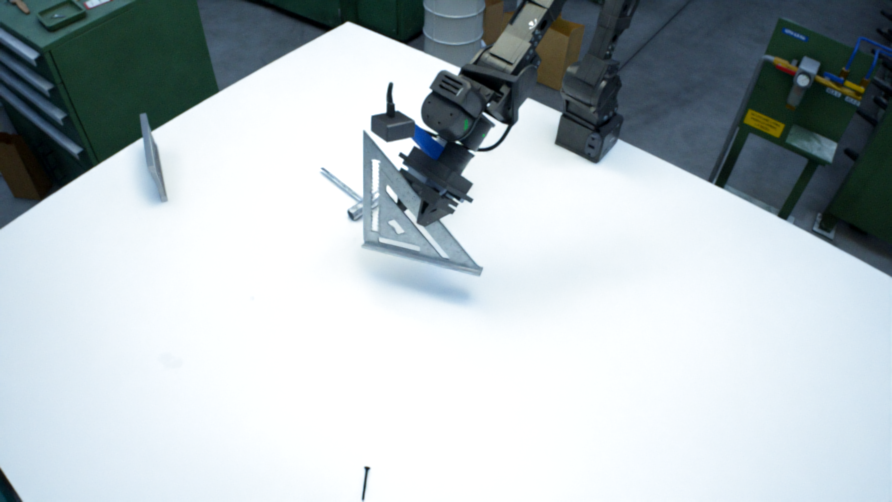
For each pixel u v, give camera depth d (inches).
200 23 69.72
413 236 34.27
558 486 28.61
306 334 34.06
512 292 36.53
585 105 41.28
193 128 46.47
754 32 130.37
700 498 28.16
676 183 43.70
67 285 35.67
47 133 68.65
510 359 33.40
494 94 30.55
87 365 31.96
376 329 34.46
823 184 95.00
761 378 32.79
